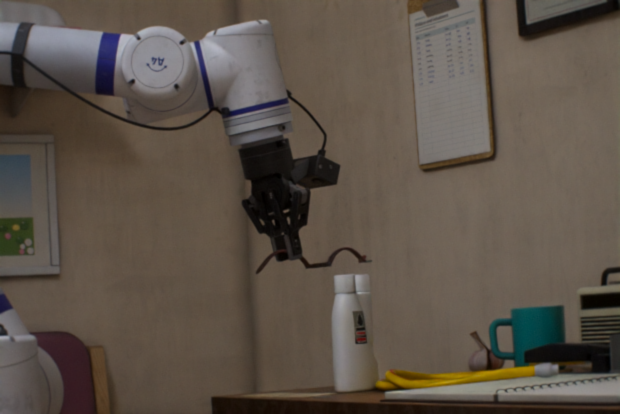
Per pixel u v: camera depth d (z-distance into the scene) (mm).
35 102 3210
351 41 3058
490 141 2664
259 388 3407
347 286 2171
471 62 2703
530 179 2585
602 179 2428
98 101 3284
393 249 2944
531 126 2580
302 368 3244
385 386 2110
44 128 3215
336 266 3121
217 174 3416
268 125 2218
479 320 2714
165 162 3353
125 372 3263
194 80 2121
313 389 2304
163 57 2057
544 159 2552
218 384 3373
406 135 2900
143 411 3276
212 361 3370
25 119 3195
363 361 2165
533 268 2582
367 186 3018
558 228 2524
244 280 3428
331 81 3125
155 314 3311
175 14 3395
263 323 3385
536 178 2571
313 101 3187
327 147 3143
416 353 2883
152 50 2057
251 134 2221
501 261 2657
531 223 2585
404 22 2897
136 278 3295
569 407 1580
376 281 2996
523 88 2596
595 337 2245
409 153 2892
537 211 2571
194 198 3382
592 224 2450
